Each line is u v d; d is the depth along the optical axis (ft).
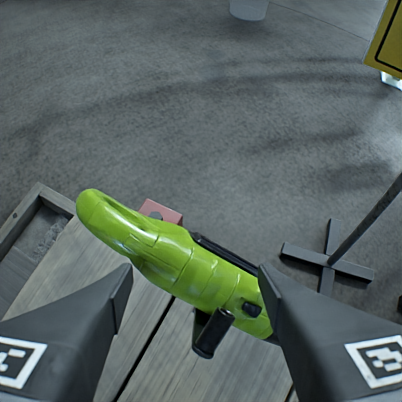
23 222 3.211
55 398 0.199
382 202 2.301
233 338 1.122
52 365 0.230
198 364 1.066
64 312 0.321
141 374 1.032
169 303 1.207
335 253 3.078
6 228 3.051
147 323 1.131
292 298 0.366
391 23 1.270
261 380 1.044
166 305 1.176
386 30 1.311
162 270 0.499
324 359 0.244
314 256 3.283
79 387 0.243
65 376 0.225
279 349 1.107
